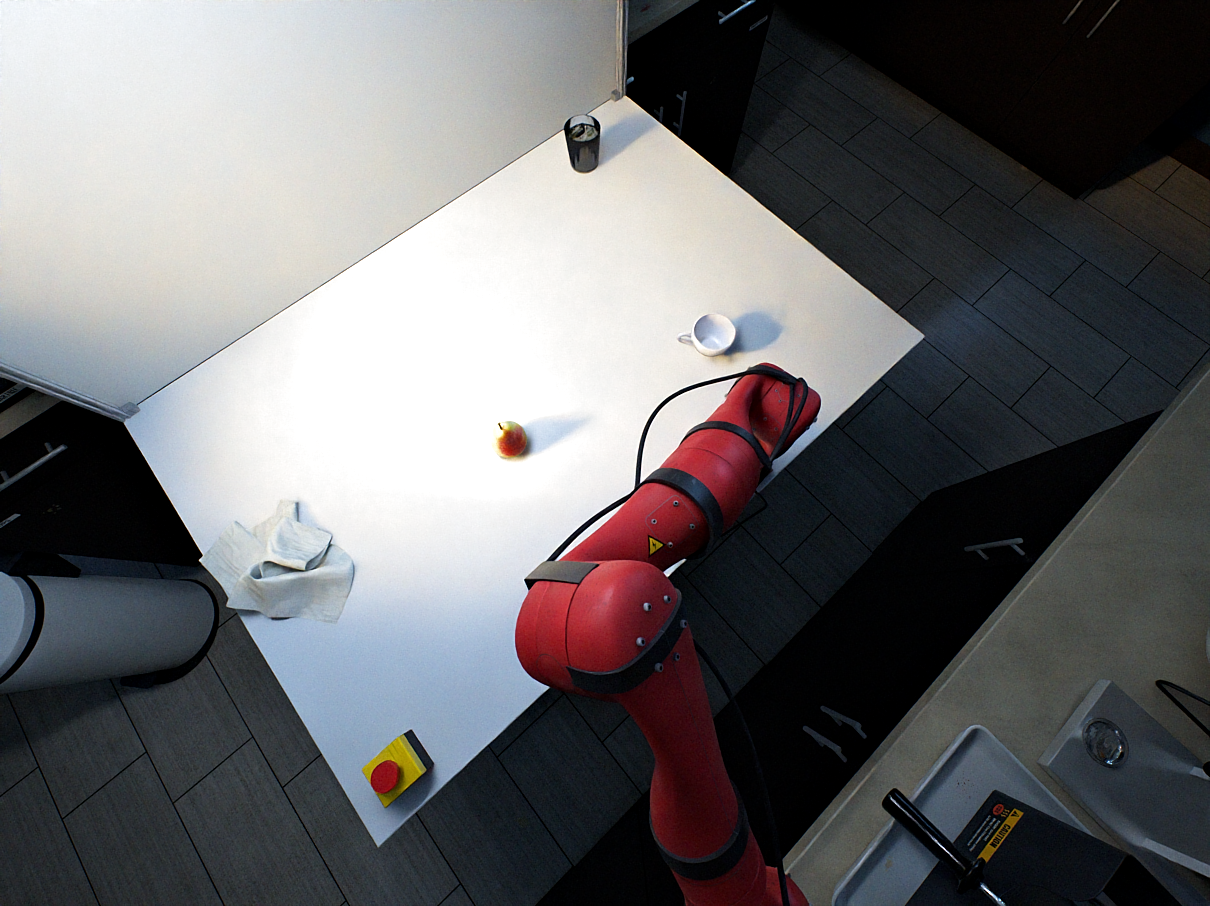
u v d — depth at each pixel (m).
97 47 0.607
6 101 0.590
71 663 1.270
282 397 0.981
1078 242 2.172
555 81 1.086
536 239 1.096
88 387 0.893
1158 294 2.084
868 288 2.109
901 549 1.479
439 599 0.856
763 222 1.104
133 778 1.562
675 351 1.004
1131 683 0.762
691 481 0.426
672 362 0.996
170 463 0.939
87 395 0.897
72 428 1.043
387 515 0.903
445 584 0.864
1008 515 1.128
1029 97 2.069
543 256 1.081
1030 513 1.058
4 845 1.510
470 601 0.854
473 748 0.783
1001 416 1.918
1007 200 2.249
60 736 1.602
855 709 0.950
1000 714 0.751
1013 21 1.957
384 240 1.088
